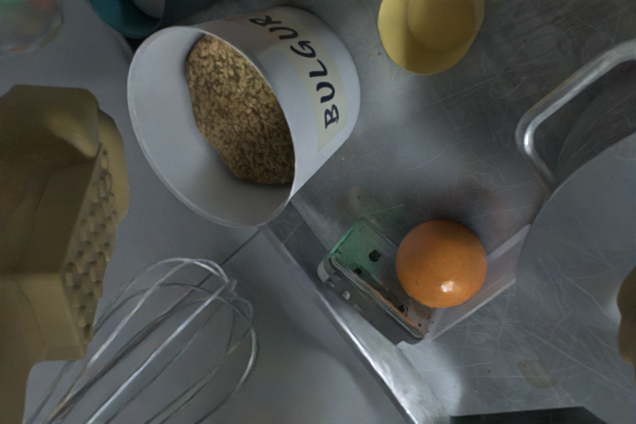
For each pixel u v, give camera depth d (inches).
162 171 16.57
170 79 16.29
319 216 20.56
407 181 17.53
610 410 11.58
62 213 2.60
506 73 14.02
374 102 16.57
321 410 19.48
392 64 15.56
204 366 16.87
